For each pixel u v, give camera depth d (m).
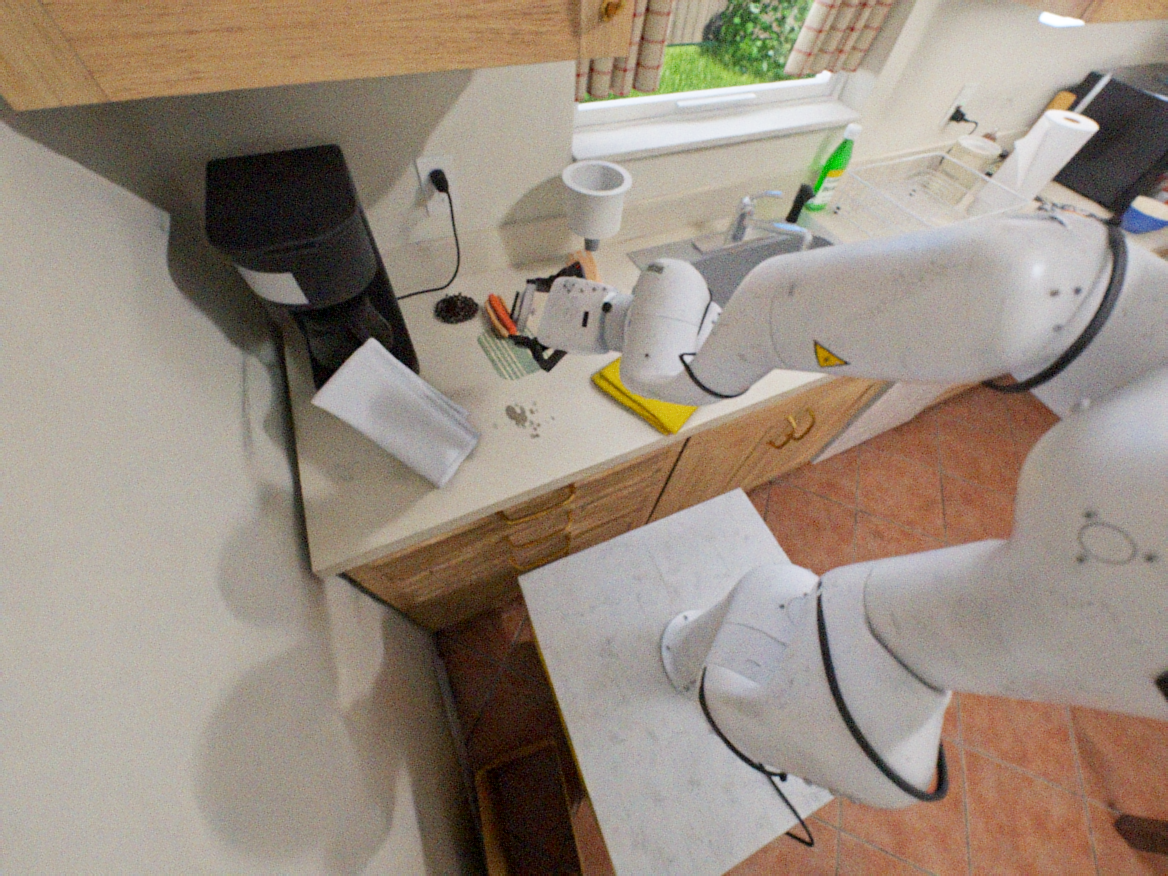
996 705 1.395
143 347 0.464
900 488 1.838
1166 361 0.212
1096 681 0.173
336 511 0.689
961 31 1.122
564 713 0.589
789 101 1.178
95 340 0.398
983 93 1.343
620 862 0.508
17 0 0.323
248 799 0.384
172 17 0.363
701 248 1.139
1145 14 0.889
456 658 1.378
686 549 0.731
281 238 0.530
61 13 0.337
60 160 0.434
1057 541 0.168
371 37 0.426
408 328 0.928
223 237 0.524
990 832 1.212
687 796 0.547
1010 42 1.225
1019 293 0.185
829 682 0.263
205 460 0.505
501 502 0.725
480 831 1.085
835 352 0.256
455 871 0.834
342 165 0.638
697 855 0.516
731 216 1.264
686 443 1.001
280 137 0.705
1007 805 1.248
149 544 0.377
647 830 0.526
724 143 1.057
